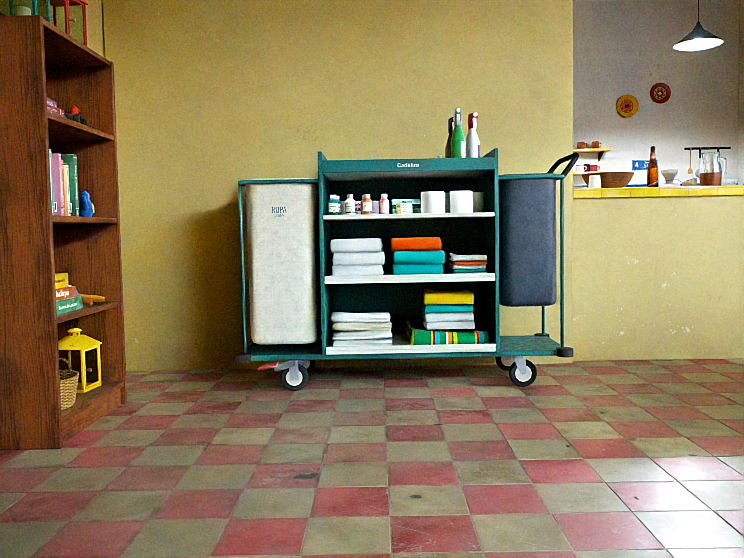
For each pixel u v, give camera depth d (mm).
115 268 2853
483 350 3005
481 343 3051
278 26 3500
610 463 2057
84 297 2751
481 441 2294
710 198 3587
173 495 1868
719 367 3417
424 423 2520
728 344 3633
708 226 3596
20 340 2269
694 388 2985
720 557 1462
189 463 2127
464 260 3028
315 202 3052
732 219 3593
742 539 1544
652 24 7902
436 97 3520
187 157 3541
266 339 3044
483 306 3333
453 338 3043
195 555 1516
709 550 1494
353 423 2538
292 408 2771
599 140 7983
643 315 3625
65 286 2506
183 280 3580
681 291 3617
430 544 1548
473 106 3522
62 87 2809
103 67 2804
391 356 3026
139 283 3581
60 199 2381
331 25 3499
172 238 3567
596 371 3375
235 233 3564
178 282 3580
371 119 3527
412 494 1843
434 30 3499
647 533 1583
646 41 7914
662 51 7920
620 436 2321
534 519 1671
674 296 3618
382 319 3047
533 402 2796
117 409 2808
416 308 3471
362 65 3511
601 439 2291
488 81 3514
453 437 2344
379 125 3529
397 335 3403
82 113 2815
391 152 3537
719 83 7941
